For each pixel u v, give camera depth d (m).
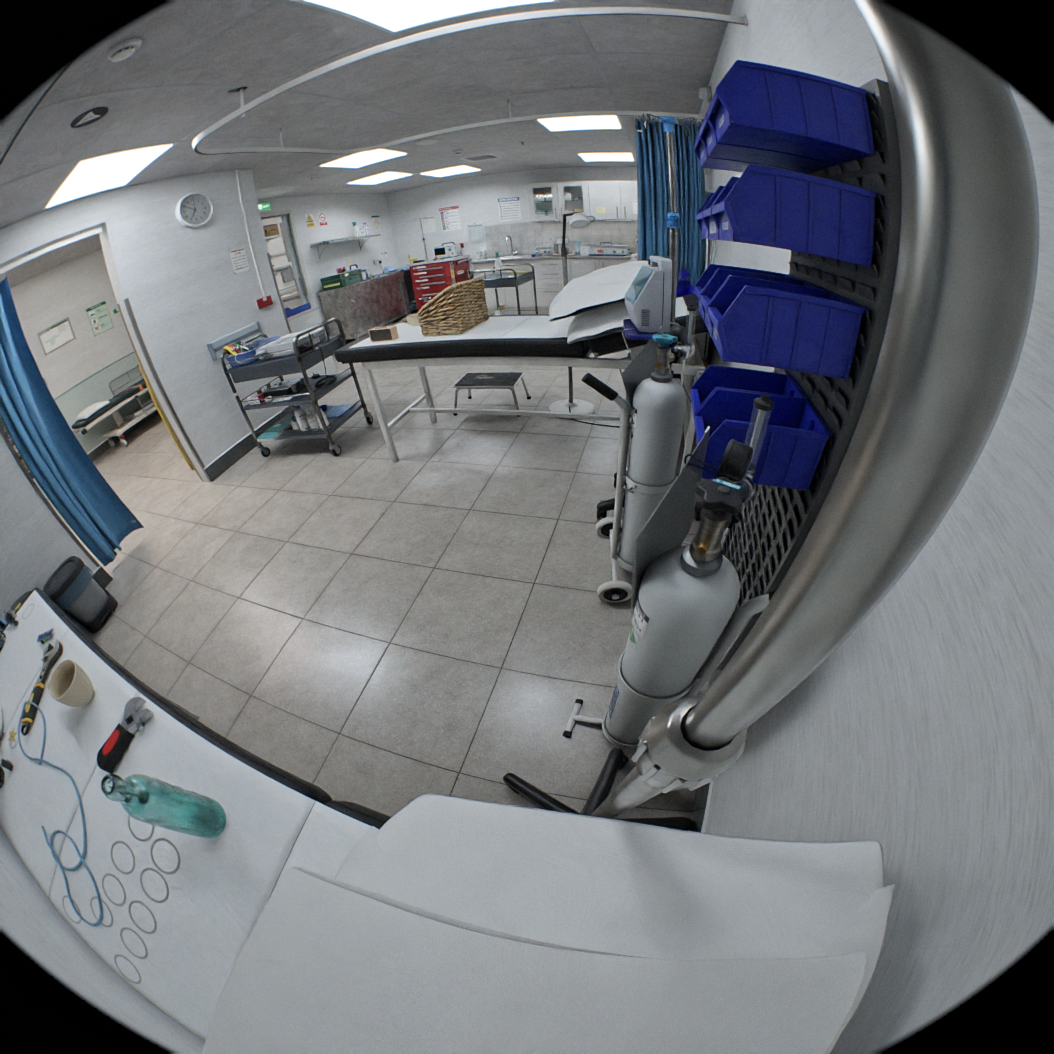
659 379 1.001
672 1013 0.066
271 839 0.309
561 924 0.157
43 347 2.182
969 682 0.204
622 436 1.157
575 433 2.418
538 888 0.196
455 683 1.253
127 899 0.170
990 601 0.205
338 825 0.326
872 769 0.294
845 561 0.052
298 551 1.789
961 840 0.117
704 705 0.109
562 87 1.192
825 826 0.320
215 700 1.182
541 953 0.120
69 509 1.380
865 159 0.240
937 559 0.295
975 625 0.218
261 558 1.769
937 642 0.268
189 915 0.191
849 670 0.427
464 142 2.307
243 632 1.431
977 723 0.175
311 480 2.261
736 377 0.778
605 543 1.696
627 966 0.103
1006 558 0.193
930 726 0.234
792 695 0.581
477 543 1.751
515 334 1.671
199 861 0.263
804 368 0.484
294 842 0.310
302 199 3.190
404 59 0.707
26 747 0.303
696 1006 0.066
